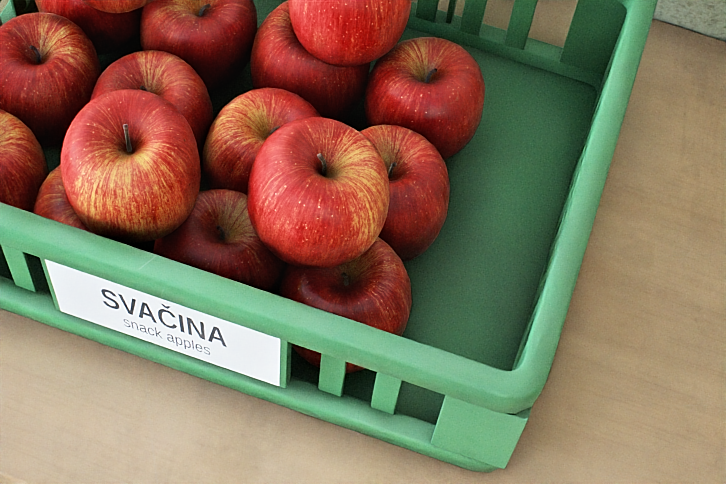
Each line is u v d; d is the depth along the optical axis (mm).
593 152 700
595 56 832
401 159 745
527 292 775
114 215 659
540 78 856
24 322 758
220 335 683
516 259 786
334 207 645
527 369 633
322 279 699
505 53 859
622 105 717
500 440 674
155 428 731
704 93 876
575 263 665
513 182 814
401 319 707
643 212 825
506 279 779
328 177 667
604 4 789
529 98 847
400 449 735
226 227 718
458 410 660
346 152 663
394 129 748
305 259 673
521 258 787
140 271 646
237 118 740
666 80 879
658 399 761
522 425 649
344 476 725
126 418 733
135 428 731
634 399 760
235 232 716
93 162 649
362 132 747
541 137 832
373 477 726
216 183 755
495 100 844
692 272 806
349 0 716
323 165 659
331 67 771
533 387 629
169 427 732
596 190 688
